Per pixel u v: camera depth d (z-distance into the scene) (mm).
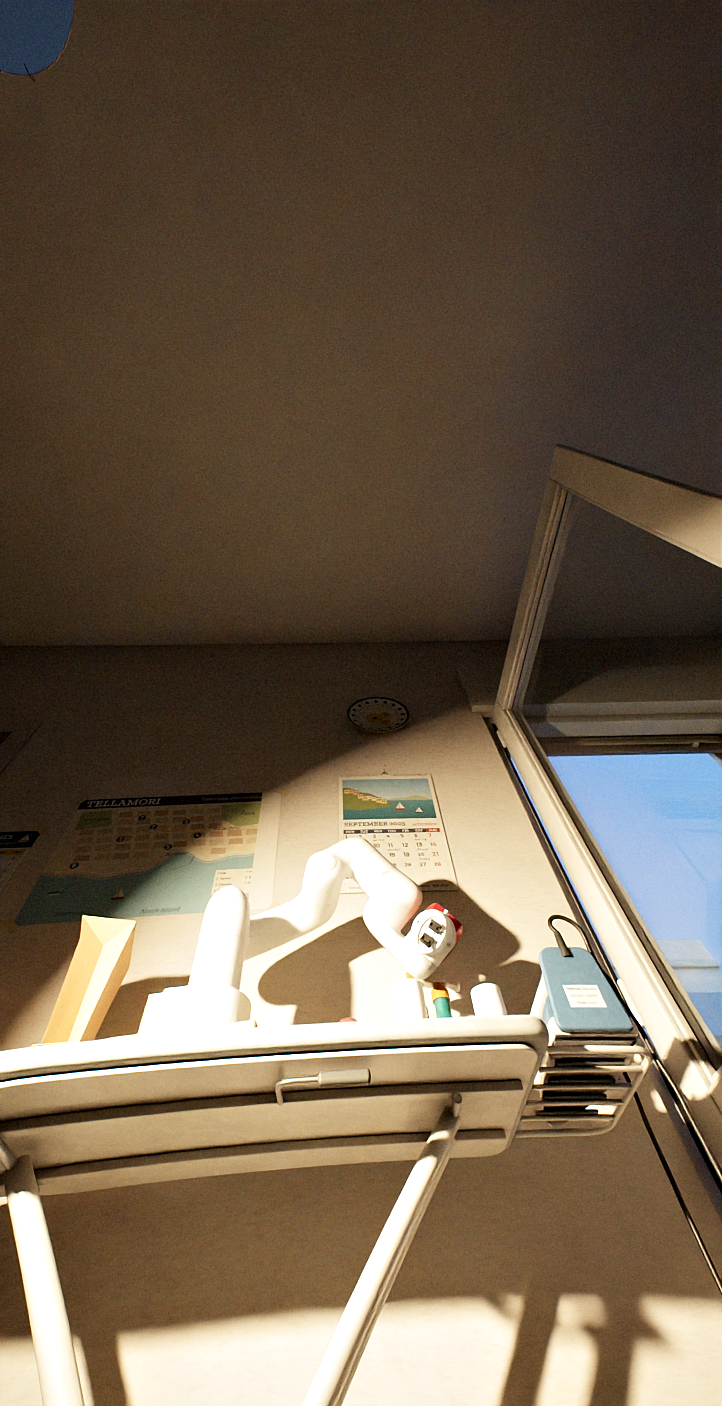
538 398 2002
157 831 1489
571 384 1985
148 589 2326
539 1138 924
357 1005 1094
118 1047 655
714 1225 855
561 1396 730
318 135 1625
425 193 1697
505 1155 904
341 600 2398
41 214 1691
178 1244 823
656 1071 1039
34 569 2258
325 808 1571
